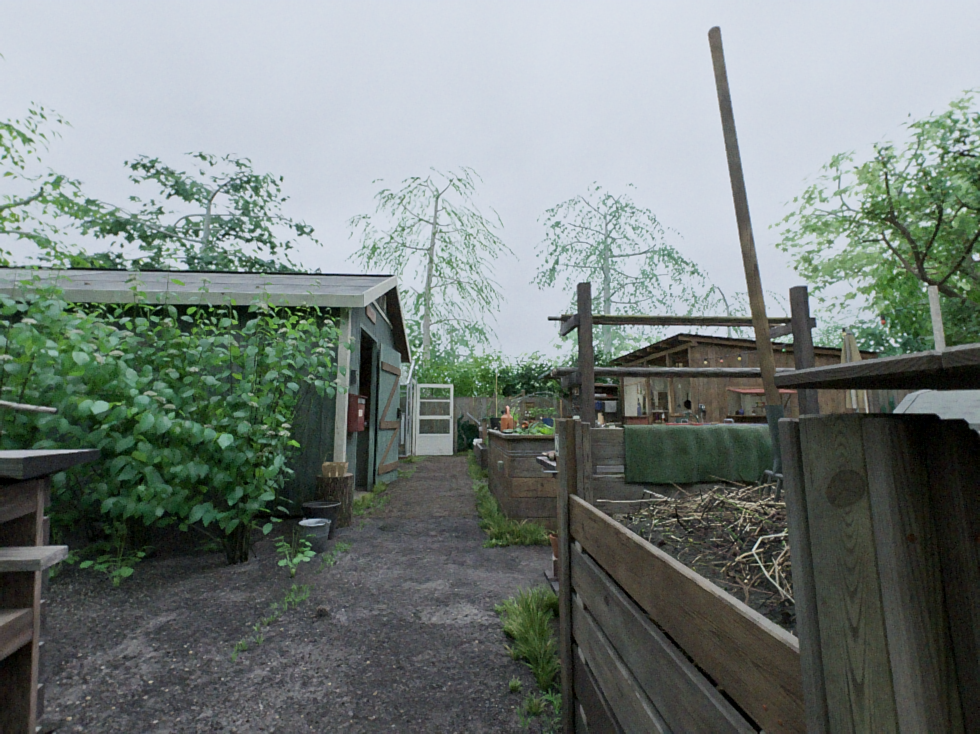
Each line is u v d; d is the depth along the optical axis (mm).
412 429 12570
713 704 598
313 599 2319
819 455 400
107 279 5084
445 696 1503
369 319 5595
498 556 3041
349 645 1843
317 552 3110
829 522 389
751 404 12600
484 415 12745
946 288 4964
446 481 6749
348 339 4454
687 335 9068
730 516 934
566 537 1349
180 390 2803
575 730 1283
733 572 735
